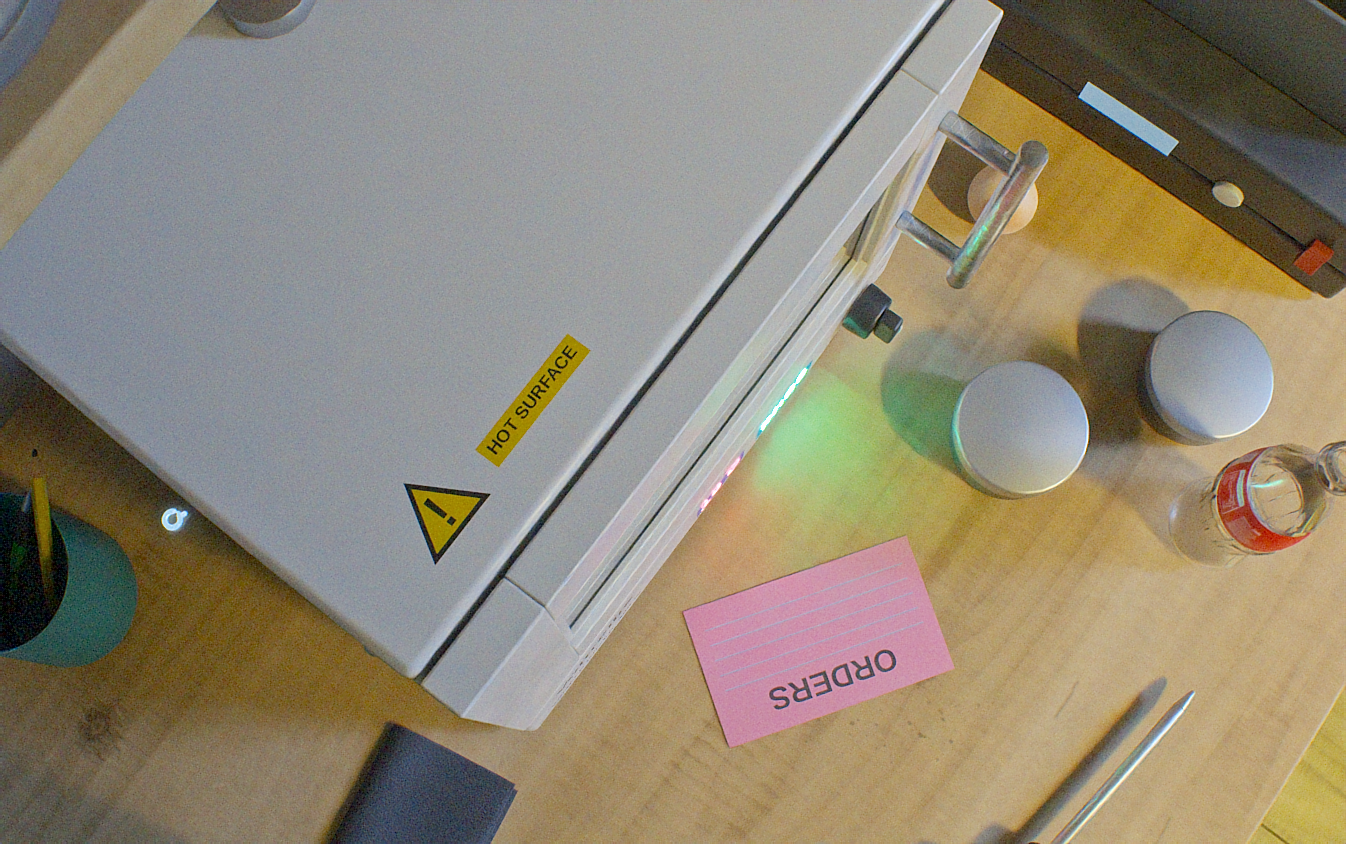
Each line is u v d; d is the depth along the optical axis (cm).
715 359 48.3
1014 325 79.8
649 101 50.2
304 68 50.5
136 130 50.0
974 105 82.7
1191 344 75.6
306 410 47.8
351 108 50.1
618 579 64.7
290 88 50.3
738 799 74.2
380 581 46.6
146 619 76.1
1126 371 79.2
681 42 50.7
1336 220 72.5
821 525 77.3
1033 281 80.3
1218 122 73.4
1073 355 79.4
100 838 73.5
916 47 50.9
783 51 50.6
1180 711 73.4
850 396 78.9
